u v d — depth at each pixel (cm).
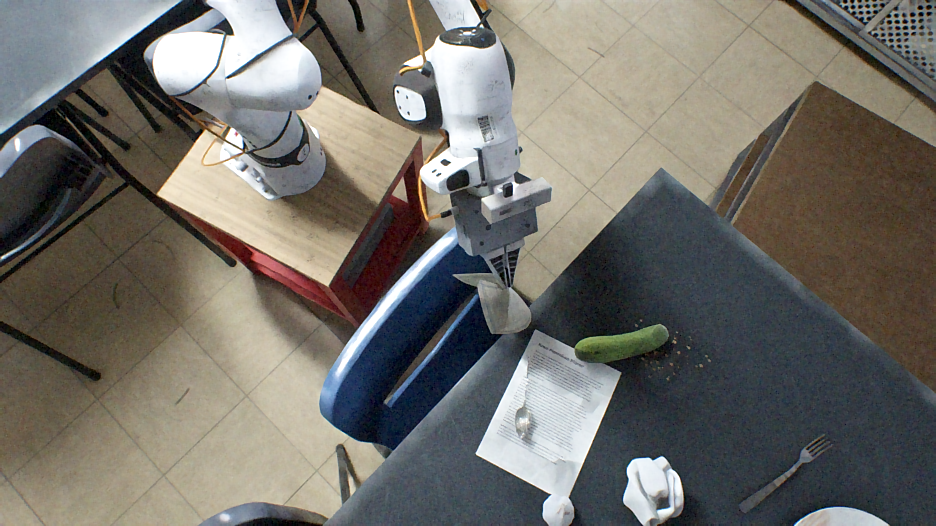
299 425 169.9
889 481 100.1
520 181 80.2
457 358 130.6
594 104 202.6
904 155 151.2
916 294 140.9
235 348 175.4
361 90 182.3
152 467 165.4
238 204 123.2
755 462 100.2
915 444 102.0
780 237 143.7
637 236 110.8
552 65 206.3
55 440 166.5
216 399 171.1
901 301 140.3
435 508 96.4
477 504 96.8
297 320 178.3
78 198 134.3
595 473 98.8
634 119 201.5
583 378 103.1
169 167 190.6
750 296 108.4
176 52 88.9
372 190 125.1
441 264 101.2
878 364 105.7
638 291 107.9
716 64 208.8
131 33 119.1
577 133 199.2
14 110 113.5
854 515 96.6
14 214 117.4
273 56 88.3
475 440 99.6
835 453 101.1
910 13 199.5
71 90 117.0
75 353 173.3
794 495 99.0
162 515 162.1
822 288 140.5
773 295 108.6
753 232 143.9
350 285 163.7
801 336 106.6
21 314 175.9
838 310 139.1
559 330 105.3
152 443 167.2
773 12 215.9
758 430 101.7
